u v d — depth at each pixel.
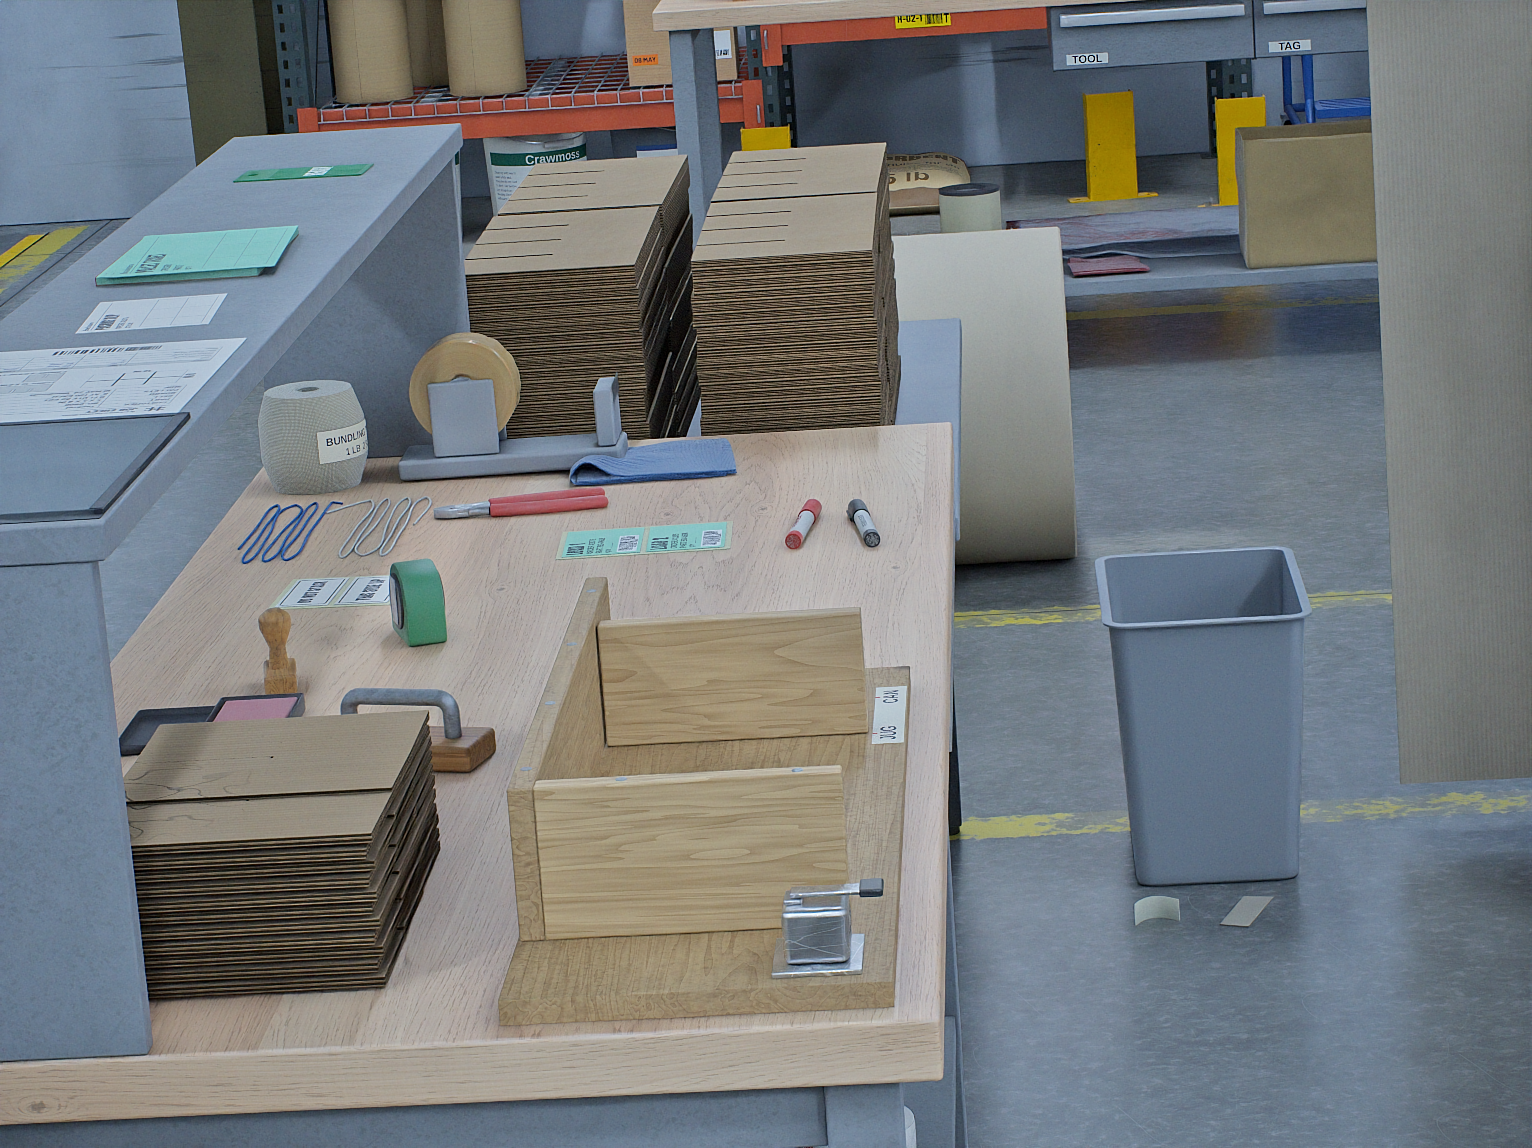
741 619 3.117
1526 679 5.546
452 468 4.213
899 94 11.841
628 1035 2.578
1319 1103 4.621
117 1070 2.601
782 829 2.681
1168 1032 4.873
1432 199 5.474
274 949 2.694
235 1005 2.681
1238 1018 4.903
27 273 11.166
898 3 8.609
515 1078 2.588
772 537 3.871
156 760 2.878
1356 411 8.225
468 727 3.218
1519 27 5.440
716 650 3.124
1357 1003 4.925
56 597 2.524
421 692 3.191
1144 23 8.628
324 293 3.367
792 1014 2.590
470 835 3.010
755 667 3.126
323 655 3.555
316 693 3.433
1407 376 5.505
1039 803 5.800
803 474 4.130
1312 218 8.763
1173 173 11.491
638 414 4.396
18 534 2.513
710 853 2.688
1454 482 5.519
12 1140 2.665
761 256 4.344
